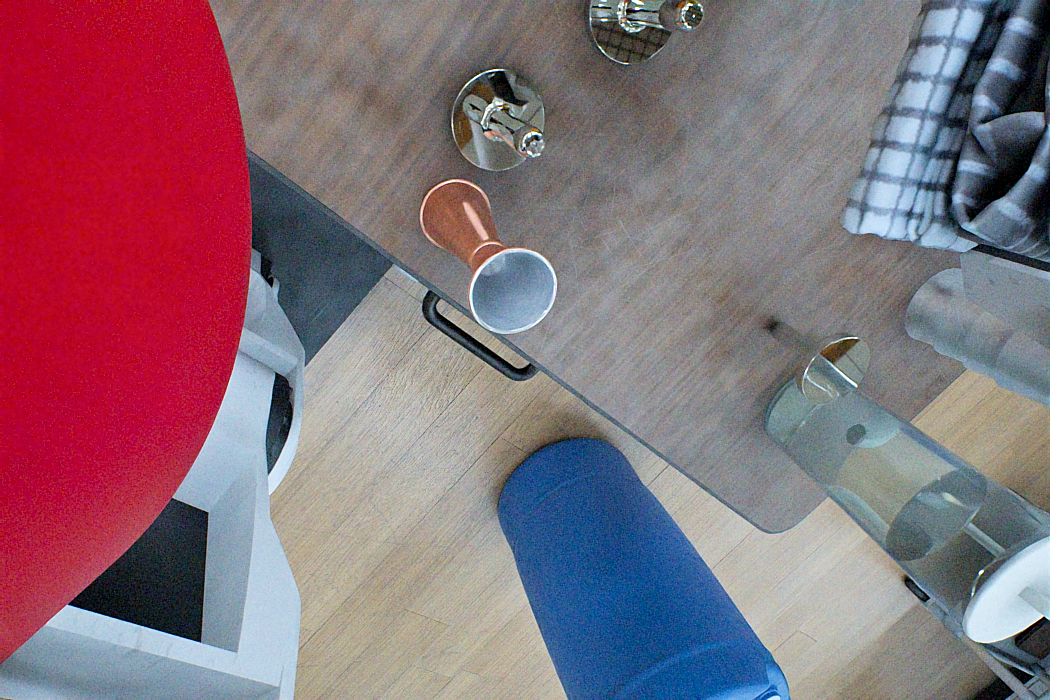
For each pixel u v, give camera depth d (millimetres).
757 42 425
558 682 1976
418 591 1605
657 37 394
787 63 438
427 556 1557
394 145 387
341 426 1311
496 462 1480
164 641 302
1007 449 2110
